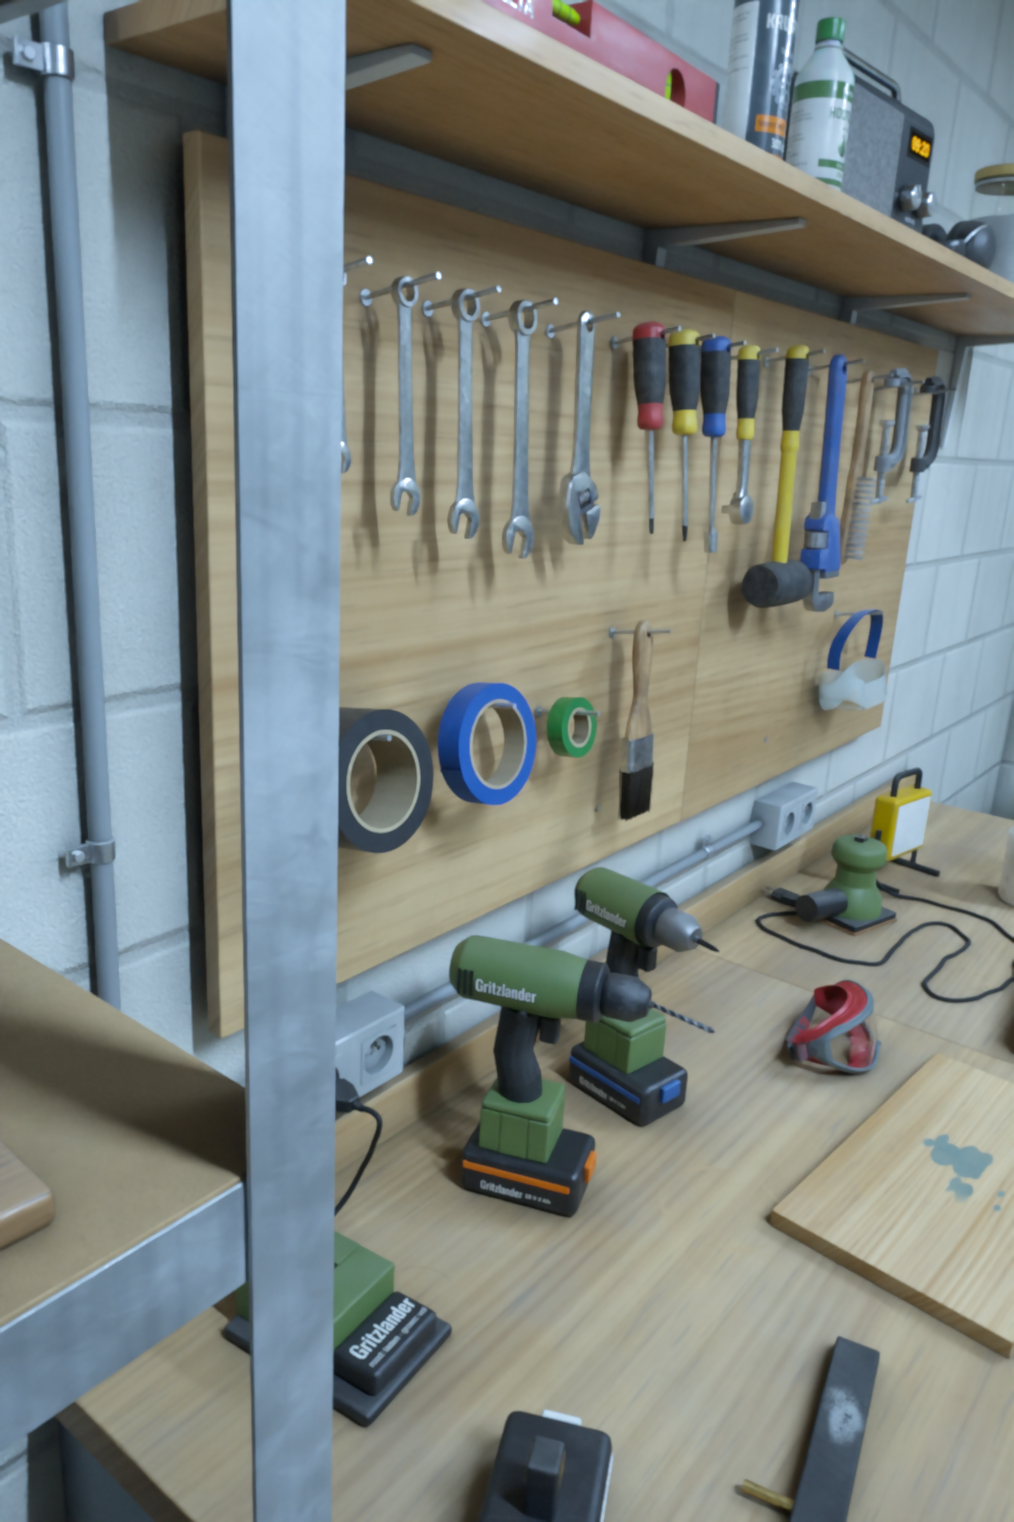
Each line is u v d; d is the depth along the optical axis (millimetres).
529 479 1040
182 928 877
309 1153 350
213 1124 357
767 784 1760
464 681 1029
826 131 1045
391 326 861
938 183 1781
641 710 1202
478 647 1034
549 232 1047
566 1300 924
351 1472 762
